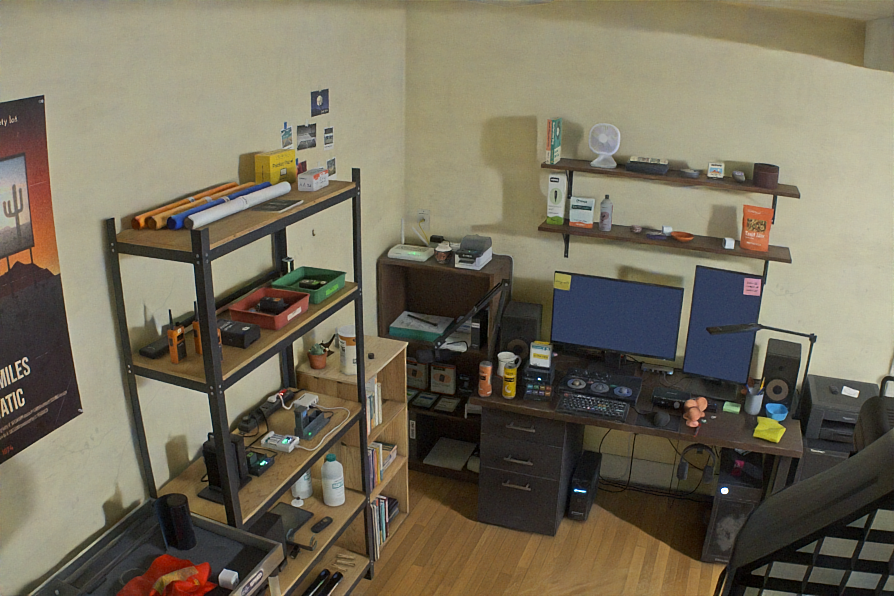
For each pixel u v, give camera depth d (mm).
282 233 2879
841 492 772
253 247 2768
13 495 1755
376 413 3316
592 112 3522
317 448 2663
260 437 2711
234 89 2495
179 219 2061
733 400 3356
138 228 2072
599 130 3394
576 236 3750
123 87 1982
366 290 3751
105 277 2044
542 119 3618
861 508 733
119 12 1897
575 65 3475
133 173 2093
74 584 1827
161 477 2391
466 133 3775
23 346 1762
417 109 3822
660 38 3292
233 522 2193
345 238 3463
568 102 3546
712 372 3435
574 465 3819
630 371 3649
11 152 1633
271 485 2427
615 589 3228
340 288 2750
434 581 3288
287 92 2815
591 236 3496
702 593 3169
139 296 2200
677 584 3241
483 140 3756
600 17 3356
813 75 3091
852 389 3220
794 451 2955
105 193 1993
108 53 1895
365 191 3585
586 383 3483
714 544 3323
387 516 3538
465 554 3479
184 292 2413
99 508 2100
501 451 3520
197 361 2144
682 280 3630
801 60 3090
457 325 3440
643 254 3659
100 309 2040
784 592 836
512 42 3541
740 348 3338
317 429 2770
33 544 1829
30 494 1817
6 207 1647
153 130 2143
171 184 2269
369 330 3847
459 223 3946
